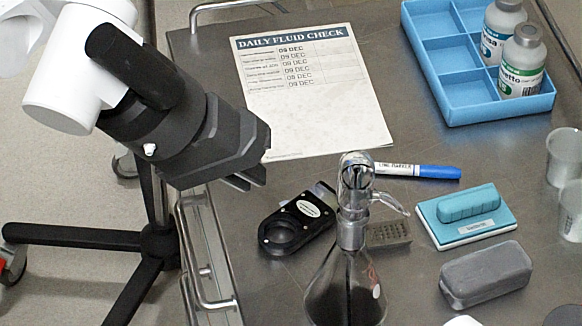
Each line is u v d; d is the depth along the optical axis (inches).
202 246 64.48
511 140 59.81
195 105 47.73
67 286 98.71
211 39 63.79
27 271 99.53
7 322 96.24
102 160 107.53
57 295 98.10
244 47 63.37
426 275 54.41
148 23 80.38
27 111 45.07
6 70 46.93
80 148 108.36
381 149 59.18
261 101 60.89
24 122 110.18
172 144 47.62
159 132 46.99
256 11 120.60
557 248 55.59
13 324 96.14
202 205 61.48
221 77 62.01
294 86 61.63
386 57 63.30
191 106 47.55
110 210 103.94
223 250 55.10
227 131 49.09
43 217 103.21
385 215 56.56
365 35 64.32
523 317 53.08
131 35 45.62
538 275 54.57
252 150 49.55
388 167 57.82
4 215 103.21
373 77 62.33
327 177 57.94
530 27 59.08
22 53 47.59
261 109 60.54
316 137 59.47
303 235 54.71
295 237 54.68
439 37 63.06
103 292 98.45
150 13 79.90
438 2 64.85
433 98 61.49
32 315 96.76
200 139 48.59
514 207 57.08
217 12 120.35
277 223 55.53
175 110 46.95
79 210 103.83
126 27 45.41
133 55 43.79
